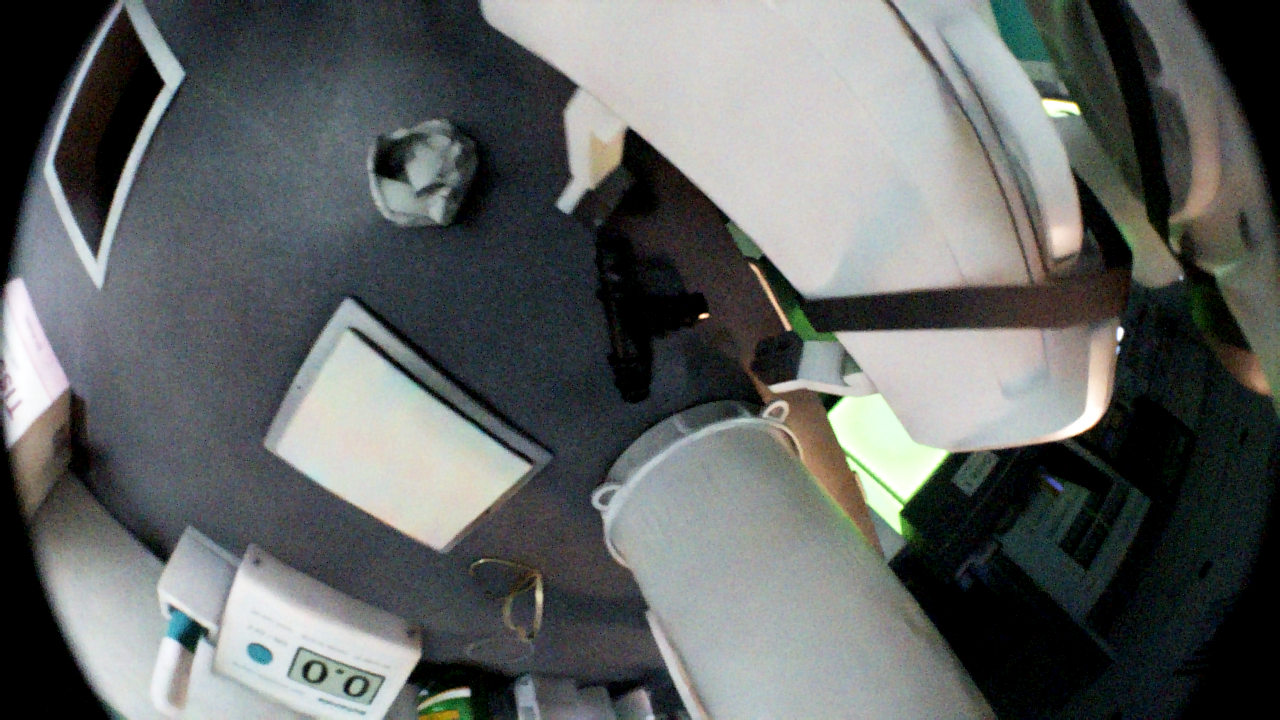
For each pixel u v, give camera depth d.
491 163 0.117
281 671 0.111
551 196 0.130
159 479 0.088
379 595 0.183
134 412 0.071
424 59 0.090
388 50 0.083
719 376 0.196
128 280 0.054
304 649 0.128
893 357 0.087
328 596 0.159
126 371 0.064
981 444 0.091
